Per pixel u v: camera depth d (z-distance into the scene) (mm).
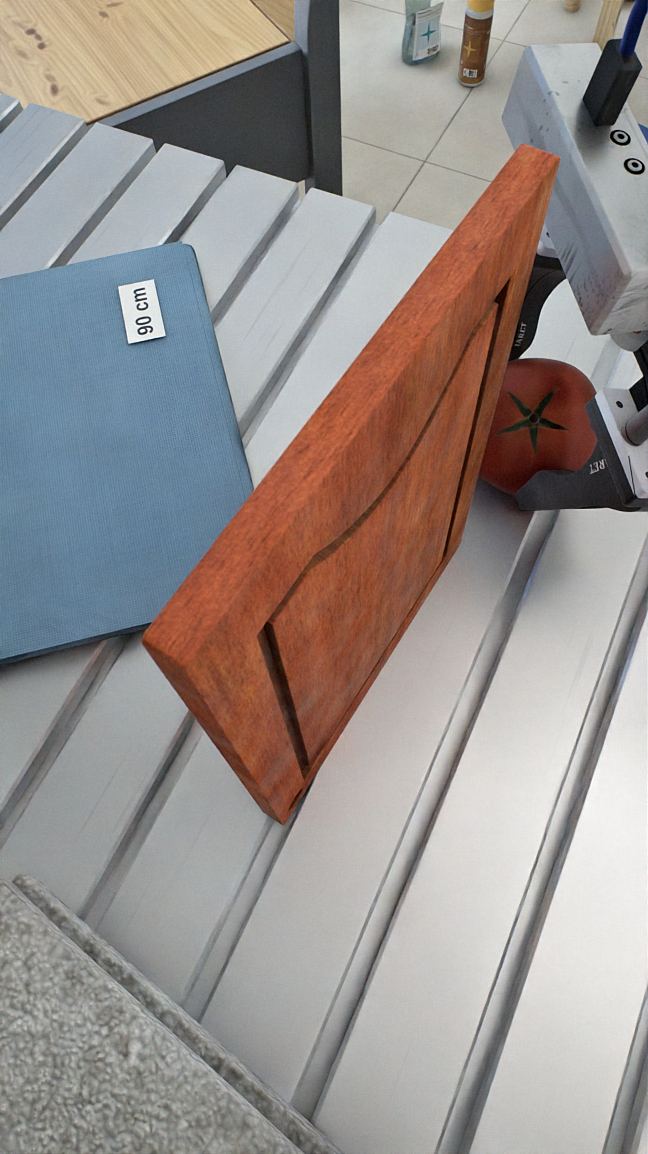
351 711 329
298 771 287
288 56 1075
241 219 469
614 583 361
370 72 1770
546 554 369
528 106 236
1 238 468
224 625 142
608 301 212
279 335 430
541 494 326
